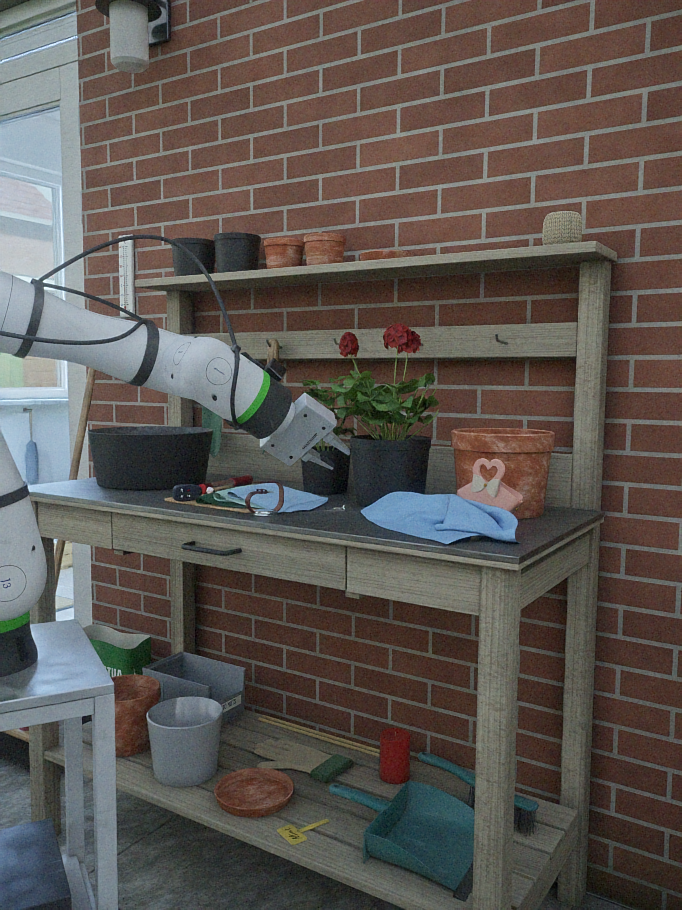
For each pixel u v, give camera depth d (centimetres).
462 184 176.1
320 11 192.3
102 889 119.0
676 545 157.8
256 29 203.0
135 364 128.6
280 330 206.5
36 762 188.8
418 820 159.3
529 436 145.2
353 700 203.3
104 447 181.2
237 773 174.4
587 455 159.4
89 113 238.6
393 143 184.5
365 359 193.3
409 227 184.0
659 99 153.1
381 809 153.2
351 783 174.1
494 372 175.5
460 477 152.6
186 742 169.8
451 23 174.6
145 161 227.7
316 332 193.0
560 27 162.0
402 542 127.3
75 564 267.8
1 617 103.9
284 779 172.8
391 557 131.8
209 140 214.3
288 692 214.8
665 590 159.6
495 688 122.8
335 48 190.9
